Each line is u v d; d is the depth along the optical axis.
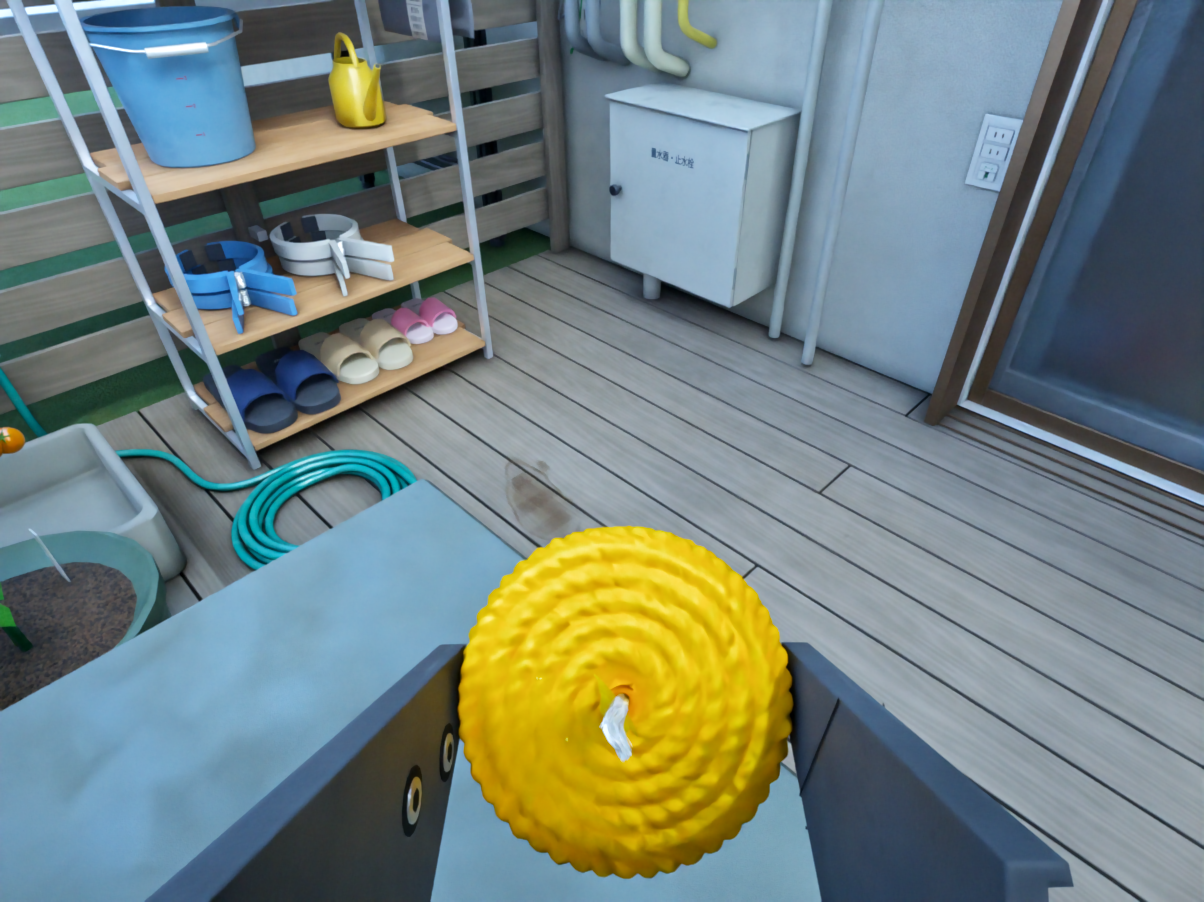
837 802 0.092
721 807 0.109
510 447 1.532
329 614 0.491
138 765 0.408
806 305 1.815
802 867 0.365
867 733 0.080
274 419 1.481
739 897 0.354
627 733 0.112
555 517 1.365
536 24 2.025
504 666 0.114
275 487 1.397
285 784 0.066
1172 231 1.278
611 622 0.113
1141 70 1.175
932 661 1.113
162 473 1.469
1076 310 1.446
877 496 1.407
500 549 0.537
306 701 0.439
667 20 1.725
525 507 1.387
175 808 0.389
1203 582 1.234
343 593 0.505
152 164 1.256
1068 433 1.520
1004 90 1.303
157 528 1.190
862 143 1.529
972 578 1.243
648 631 0.112
